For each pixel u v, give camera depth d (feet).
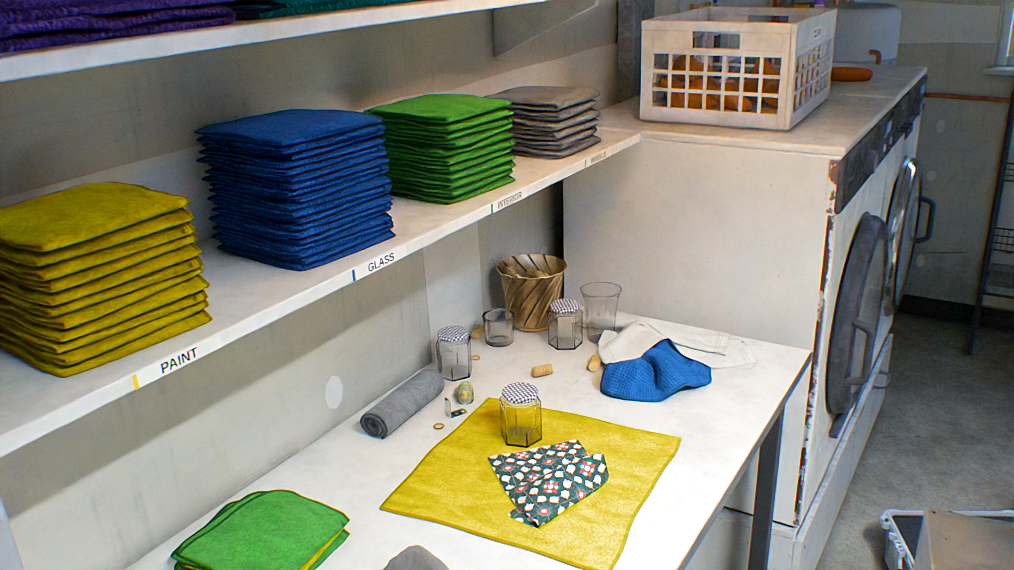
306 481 4.859
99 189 3.288
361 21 3.579
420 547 4.006
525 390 5.078
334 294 5.215
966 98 12.065
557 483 4.575
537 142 5.611
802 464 6.792
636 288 7.055
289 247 3.750
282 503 4.429
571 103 5.558
